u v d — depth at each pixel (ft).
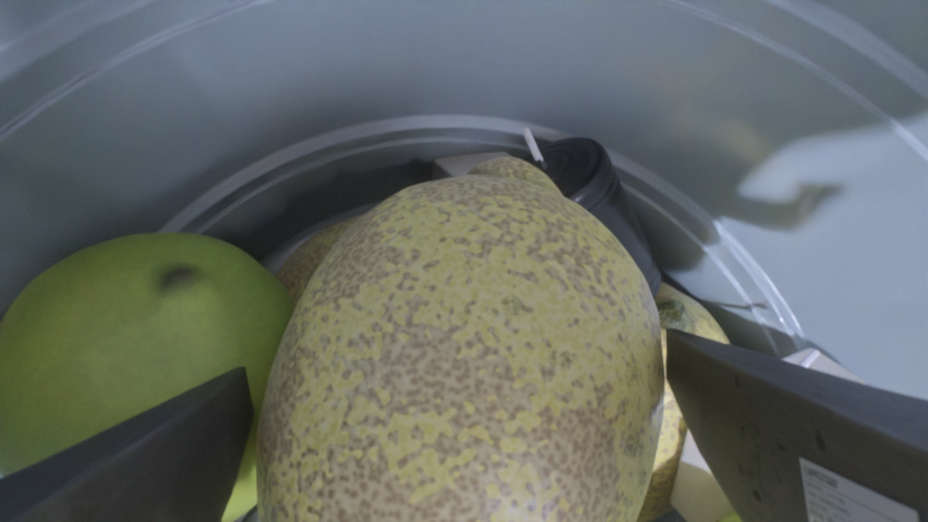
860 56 0.364
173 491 0.273
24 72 0.305
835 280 0.528
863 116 0.395
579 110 0.543
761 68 0.405
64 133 0.354
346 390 0.292
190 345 0.368
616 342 0.308
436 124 0.578
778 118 0.440
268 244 0.744
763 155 0.484
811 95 0.404
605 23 0.411
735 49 0.399
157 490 0.262
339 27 0.399
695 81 0.446
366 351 0.296
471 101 0.552
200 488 0.294
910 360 0.498
